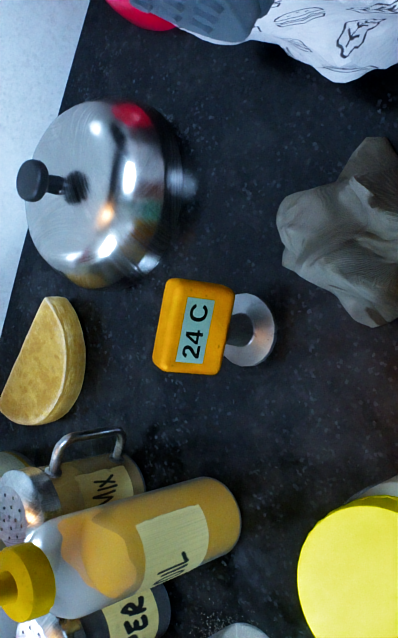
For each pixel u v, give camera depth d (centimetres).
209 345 42.5
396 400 38.6
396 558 27.7
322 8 30.6
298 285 43.3
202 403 48.9
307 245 39.7
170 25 50.5
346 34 31.8
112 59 55.9
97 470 50.6
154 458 52.4
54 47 57.9
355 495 40.4
